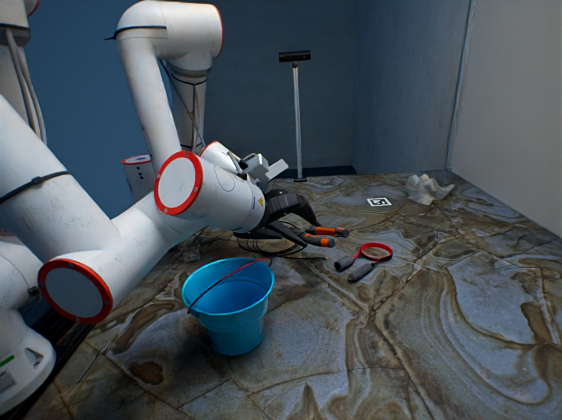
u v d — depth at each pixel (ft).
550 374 1.481
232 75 12.863
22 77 1.307
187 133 2.940
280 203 1.613
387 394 1.452
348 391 1.480
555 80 2.569
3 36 1.252
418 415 1.353
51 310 2.125
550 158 2.656
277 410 1.422
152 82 2.192
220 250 2.830
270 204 1.632
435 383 1.484
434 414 1.352
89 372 1.697
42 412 1.502
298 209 1.685
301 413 1.401
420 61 6.094
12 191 0.911
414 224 3.006
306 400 1.455
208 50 2.446
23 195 0.926
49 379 1.656
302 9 11.777
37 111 1.375
